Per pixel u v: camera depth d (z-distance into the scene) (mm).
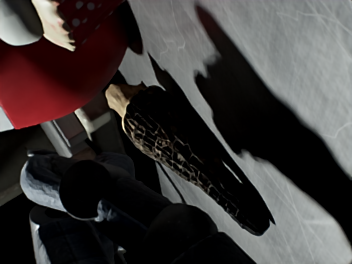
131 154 623
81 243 247
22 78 327
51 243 248
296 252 304
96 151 488
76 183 241
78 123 462
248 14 205
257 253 378
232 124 283
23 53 323
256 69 224
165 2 273
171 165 328
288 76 204
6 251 1886
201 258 222
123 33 349
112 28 341
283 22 186
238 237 400
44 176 246
